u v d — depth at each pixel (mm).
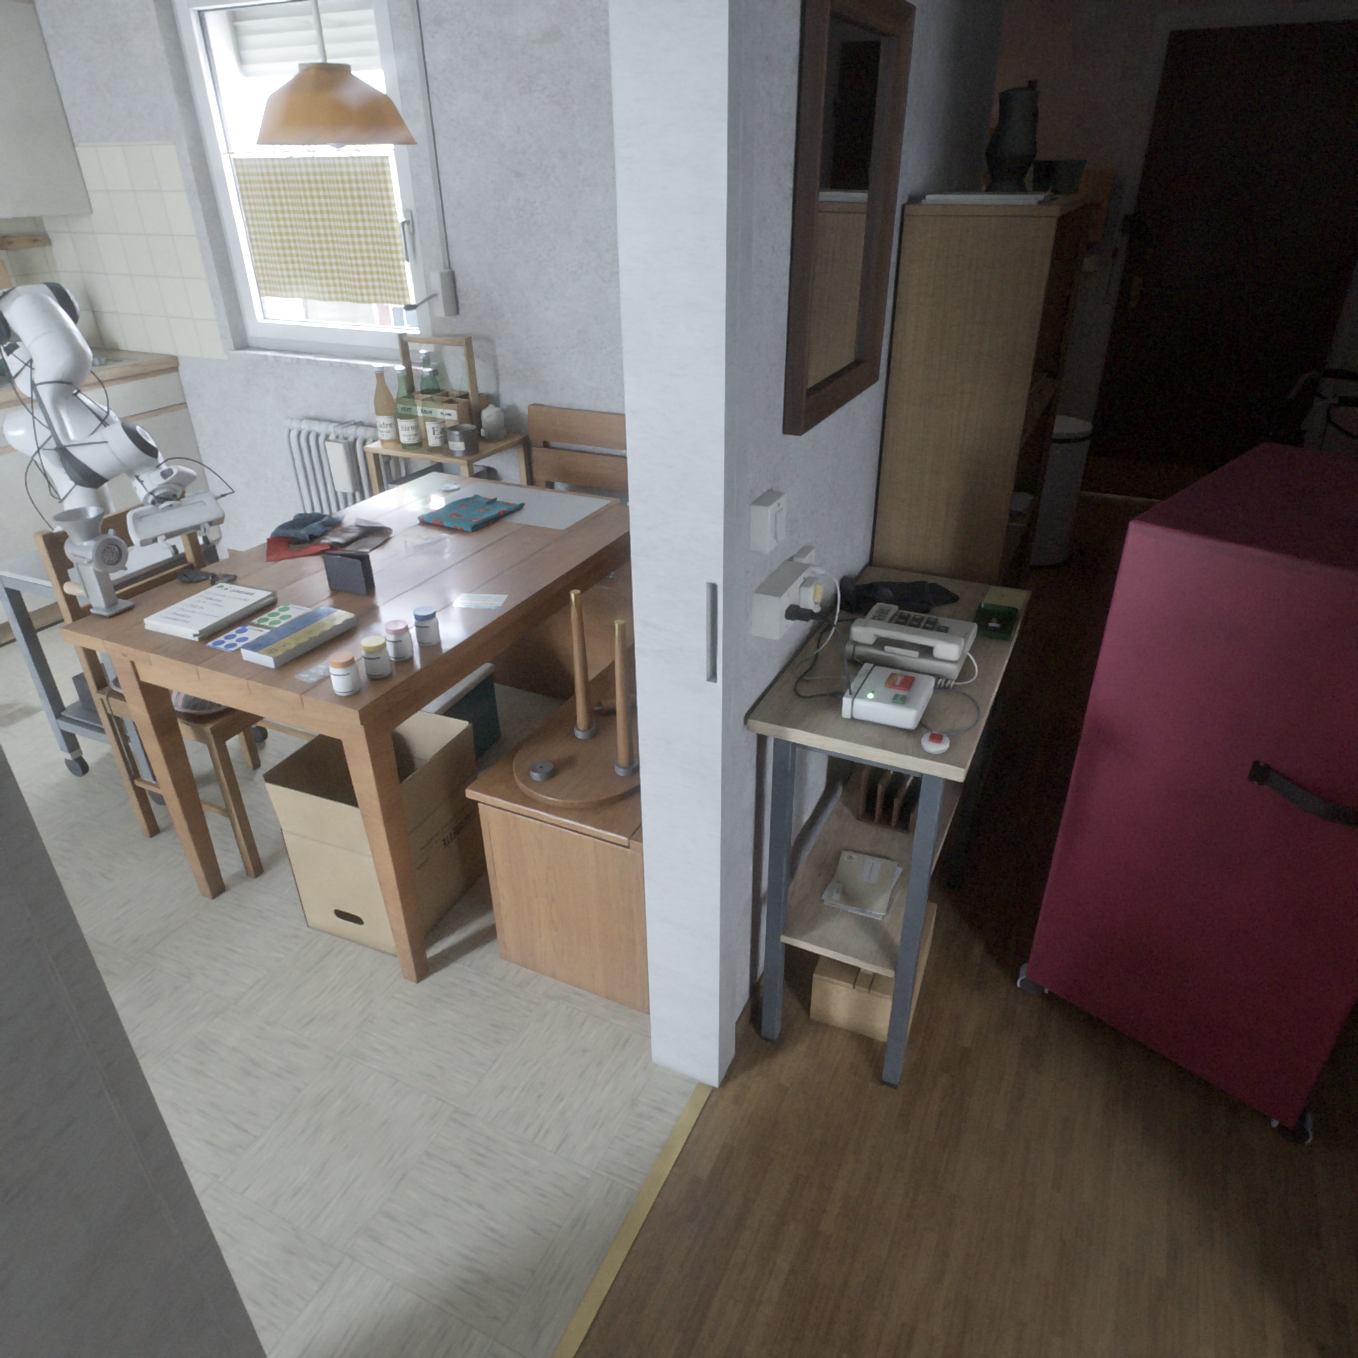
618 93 1069
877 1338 1425
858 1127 1736
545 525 2429
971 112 2160
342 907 2109
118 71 3330
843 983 1874
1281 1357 1397
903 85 1524
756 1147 1703
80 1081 457
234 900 2292
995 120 4445
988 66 2226
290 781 2072
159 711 2044
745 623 1454
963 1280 1498
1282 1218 1579
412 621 1930
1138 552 1489
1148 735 1585
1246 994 1623
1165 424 4676
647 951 1879
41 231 3828
